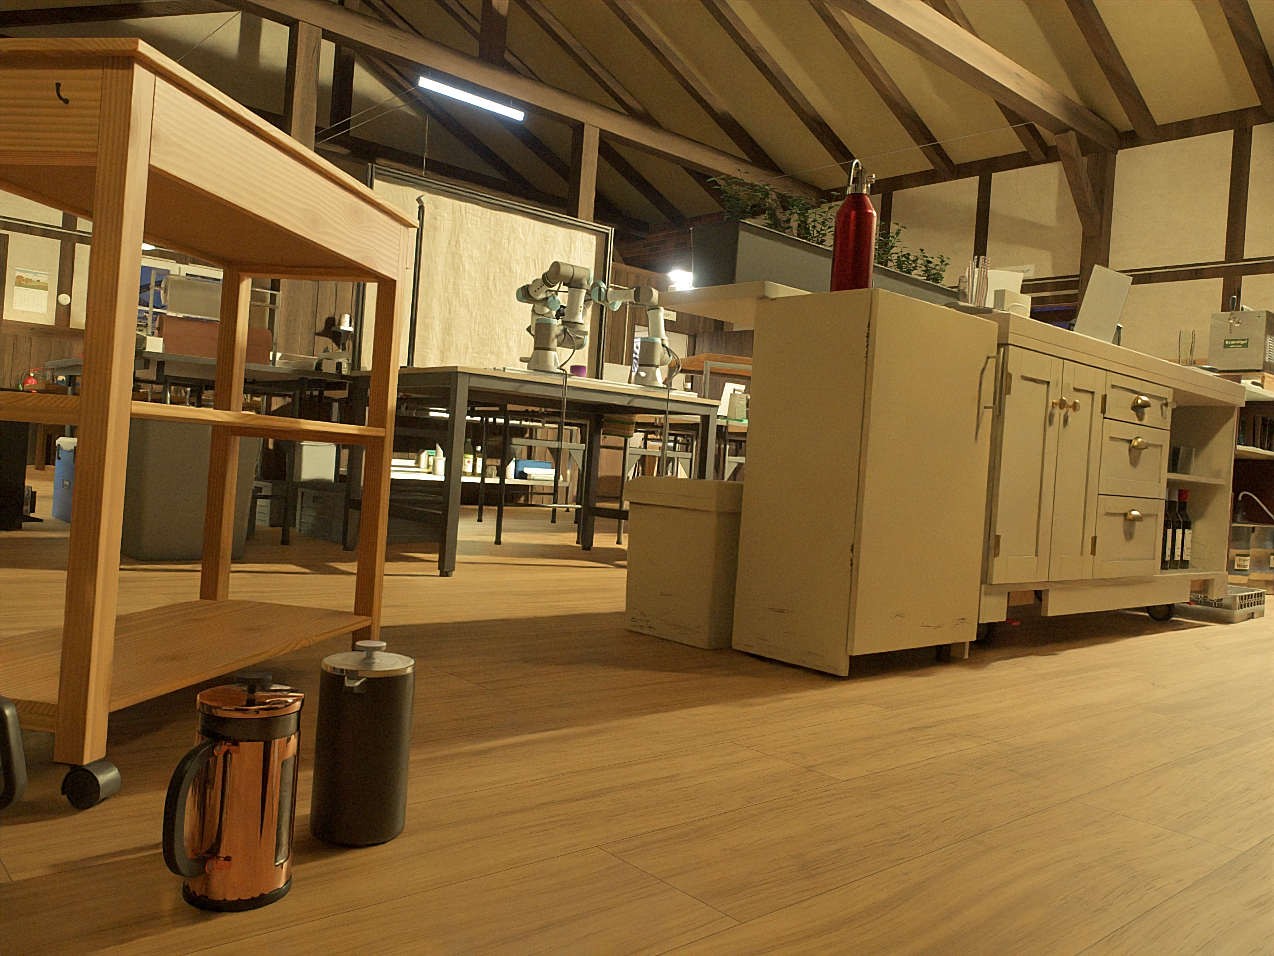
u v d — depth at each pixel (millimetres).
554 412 5669
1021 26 8221
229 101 1331
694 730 1716
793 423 2361
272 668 1951
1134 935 1034
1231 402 3699
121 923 908
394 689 1129
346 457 7722
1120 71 8123
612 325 11188
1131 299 8735
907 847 1237
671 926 980
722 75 10163
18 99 1194
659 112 11131
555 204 12463
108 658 1196
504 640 2419
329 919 944
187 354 4147
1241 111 8162
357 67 12336
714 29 9590
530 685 1964
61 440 4684
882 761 1609
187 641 1576
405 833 1167
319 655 2100
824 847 1217
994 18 8248
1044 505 2765
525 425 8162
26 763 1312
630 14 9698
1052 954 978
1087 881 1170
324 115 12085
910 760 1627
